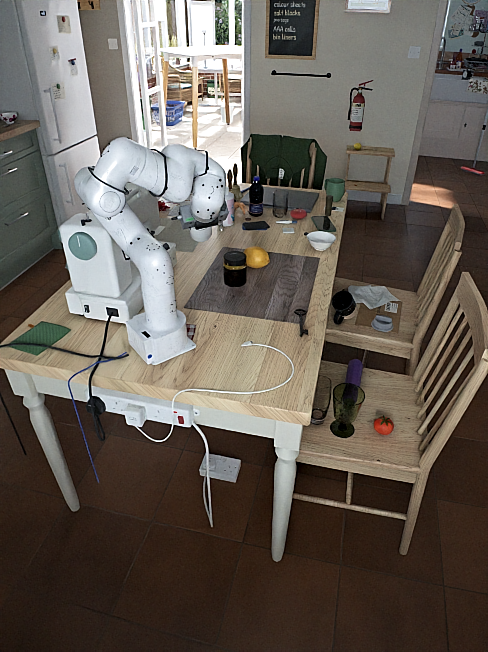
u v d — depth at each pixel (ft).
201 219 3.641
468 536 5.115
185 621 4.388
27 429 6.385
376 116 12.443
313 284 4.860
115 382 3.660
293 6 11.382
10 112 9.173
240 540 5.095
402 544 4.855
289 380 3.647
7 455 6.006
